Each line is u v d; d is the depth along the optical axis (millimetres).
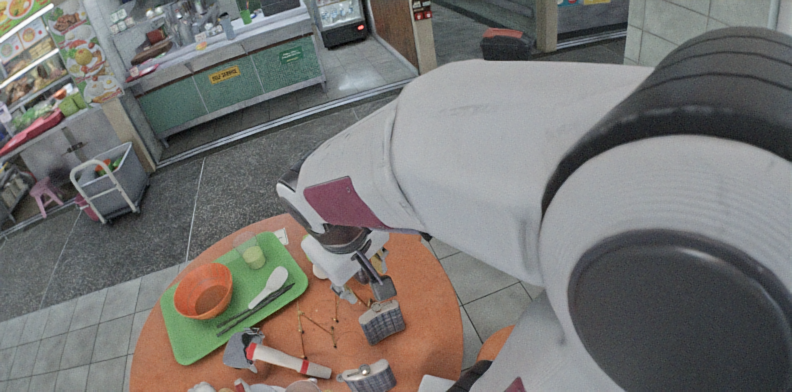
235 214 2521
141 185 2846
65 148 3169
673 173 55
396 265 987
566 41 3877
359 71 4065
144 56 3049
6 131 3395
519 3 3772
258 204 2558
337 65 4351
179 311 881
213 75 3314
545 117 100
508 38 2813
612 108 85
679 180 54
